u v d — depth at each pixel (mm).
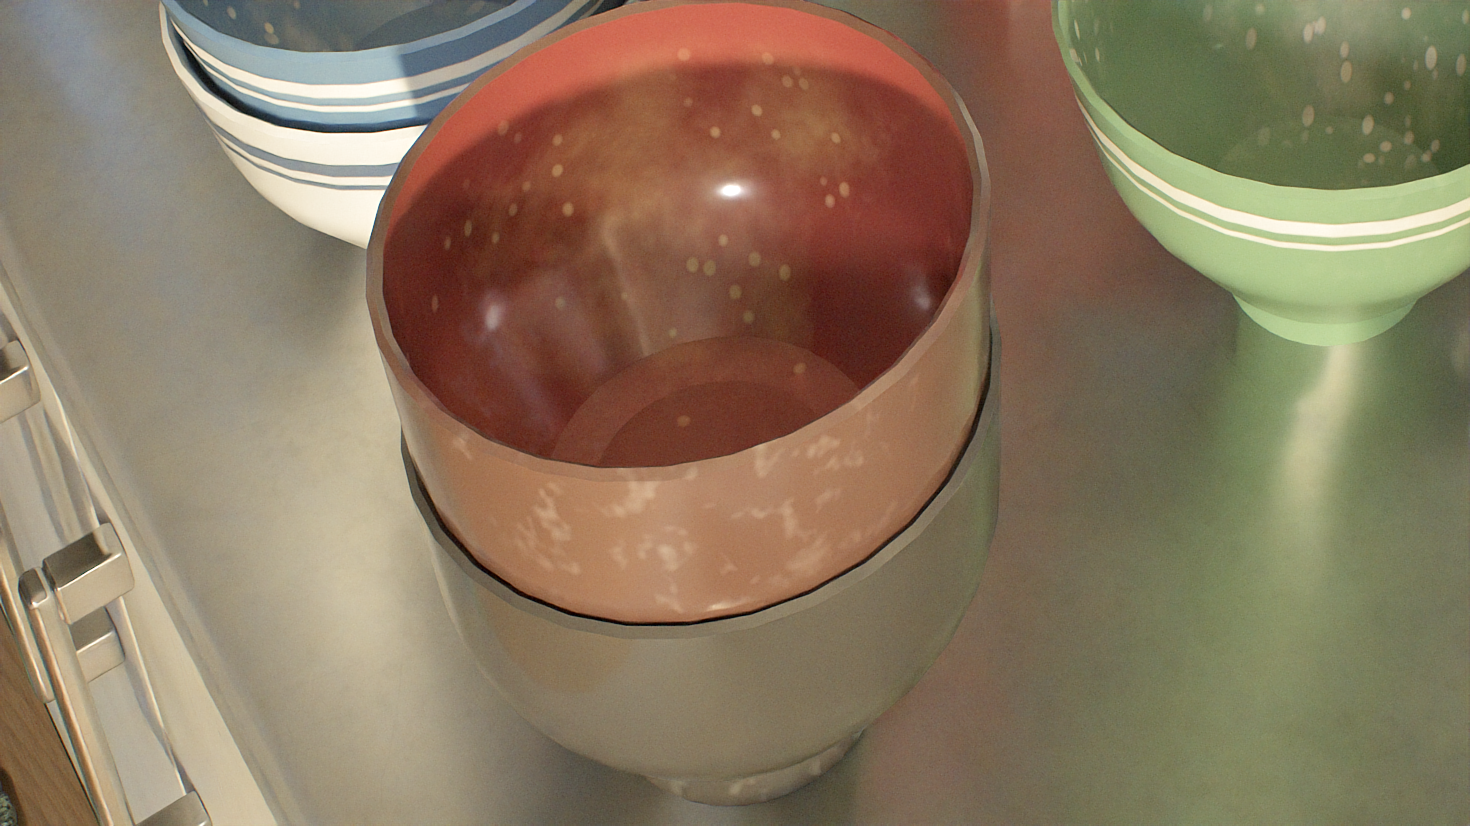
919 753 534
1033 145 643
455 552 484
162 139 688
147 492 608
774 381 536
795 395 533
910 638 486
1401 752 518
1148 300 605
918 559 477
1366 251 534
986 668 545
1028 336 603
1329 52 615
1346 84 614
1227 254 546
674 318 544
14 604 953
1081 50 577
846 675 480
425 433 468
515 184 530
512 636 482
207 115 595
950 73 664
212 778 866
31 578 847
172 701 893
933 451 471
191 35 579
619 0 593
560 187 537
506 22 563
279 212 663
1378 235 530
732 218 543
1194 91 610
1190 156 605
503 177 527
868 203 530
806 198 538
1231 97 614
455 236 520
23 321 702
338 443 609
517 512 460
